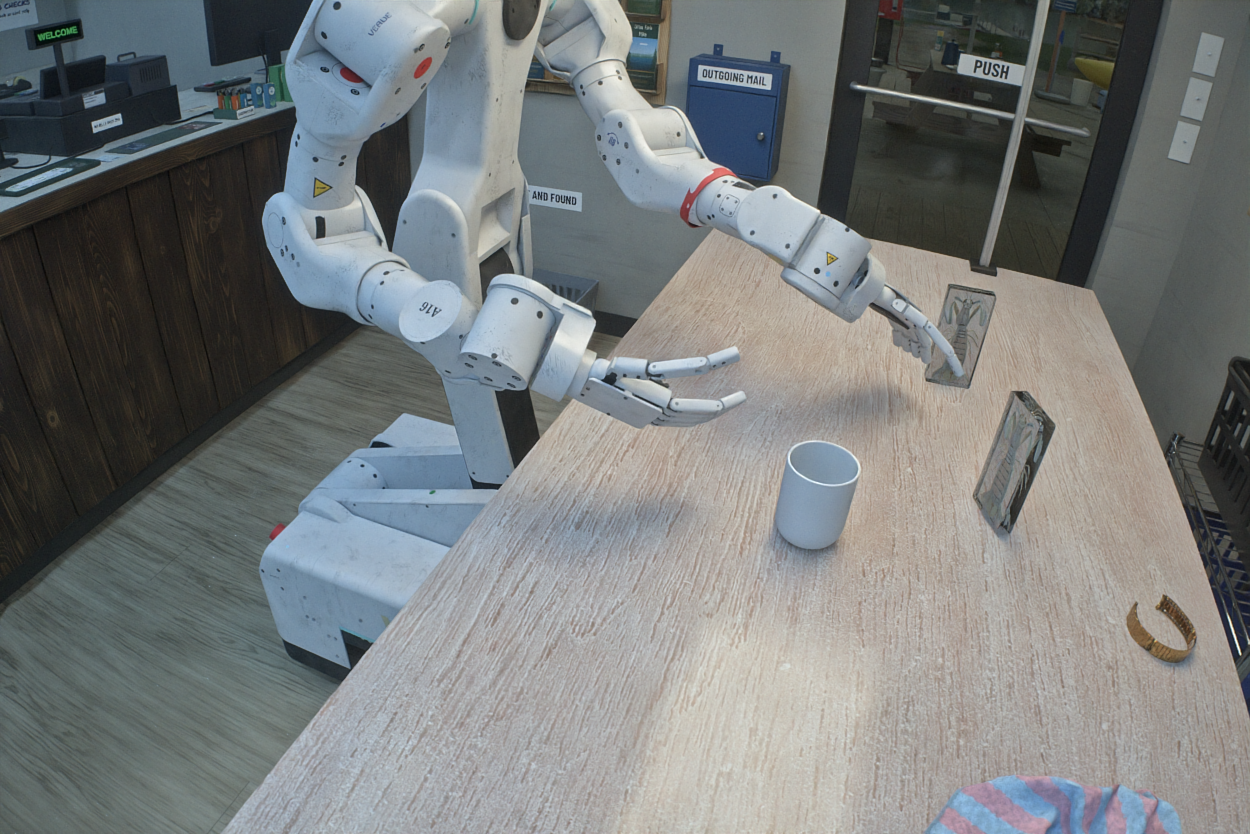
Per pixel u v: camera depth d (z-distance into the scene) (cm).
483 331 75.3
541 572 78.6
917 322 93.7
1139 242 201.8
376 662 67.5
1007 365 120.9
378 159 264.0
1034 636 71.7
